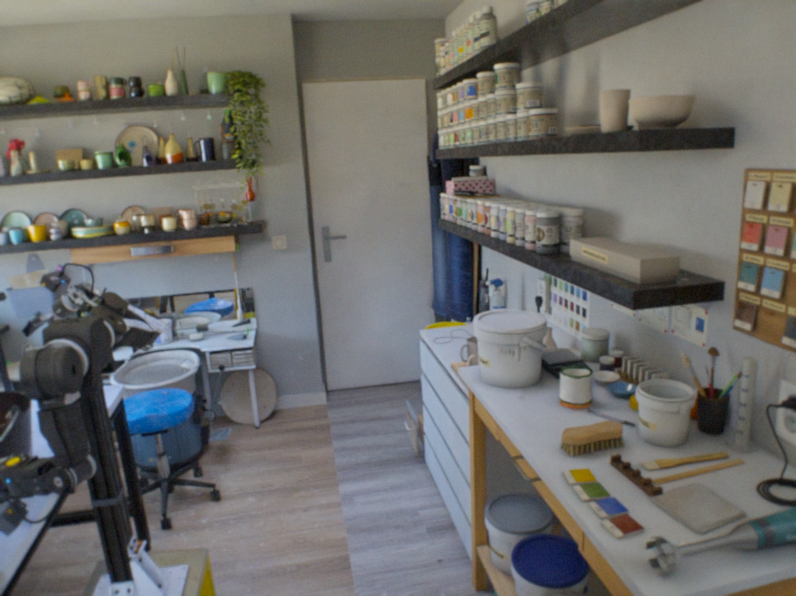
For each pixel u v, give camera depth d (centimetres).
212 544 238.0
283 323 360.4
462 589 205.9
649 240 168.8
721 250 139.1
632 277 143.1
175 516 258.8
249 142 304.9
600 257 157.7
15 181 291.3
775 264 121.0
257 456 311.0
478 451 191.3
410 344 396.6
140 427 242.8
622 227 182.6
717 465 122.2
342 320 384.1
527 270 264.5
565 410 154.7
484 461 192.6
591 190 199.8
